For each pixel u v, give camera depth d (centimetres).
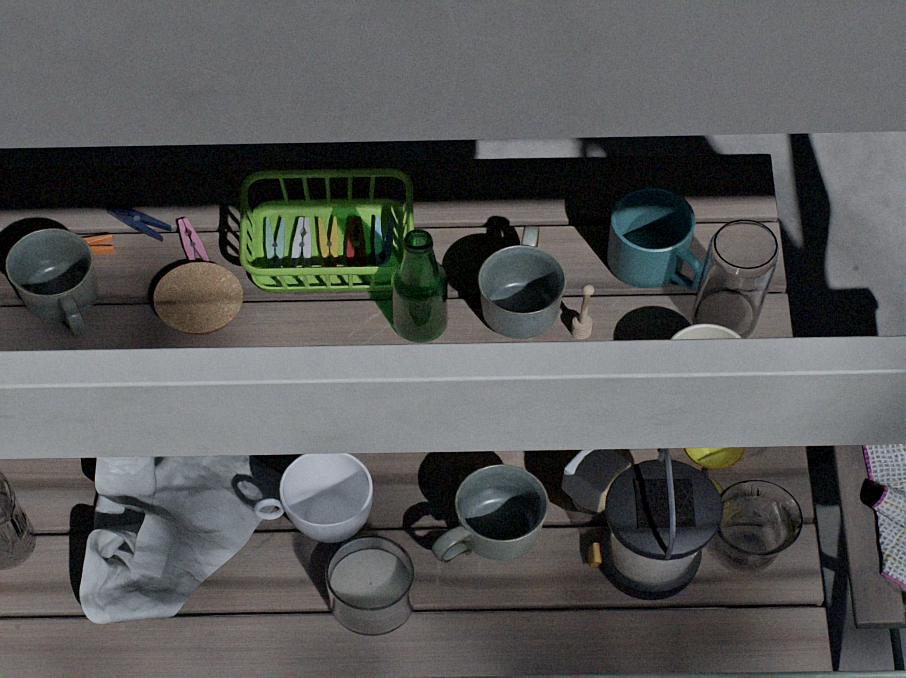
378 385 102.4
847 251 304.8
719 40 44.0
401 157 314.3
